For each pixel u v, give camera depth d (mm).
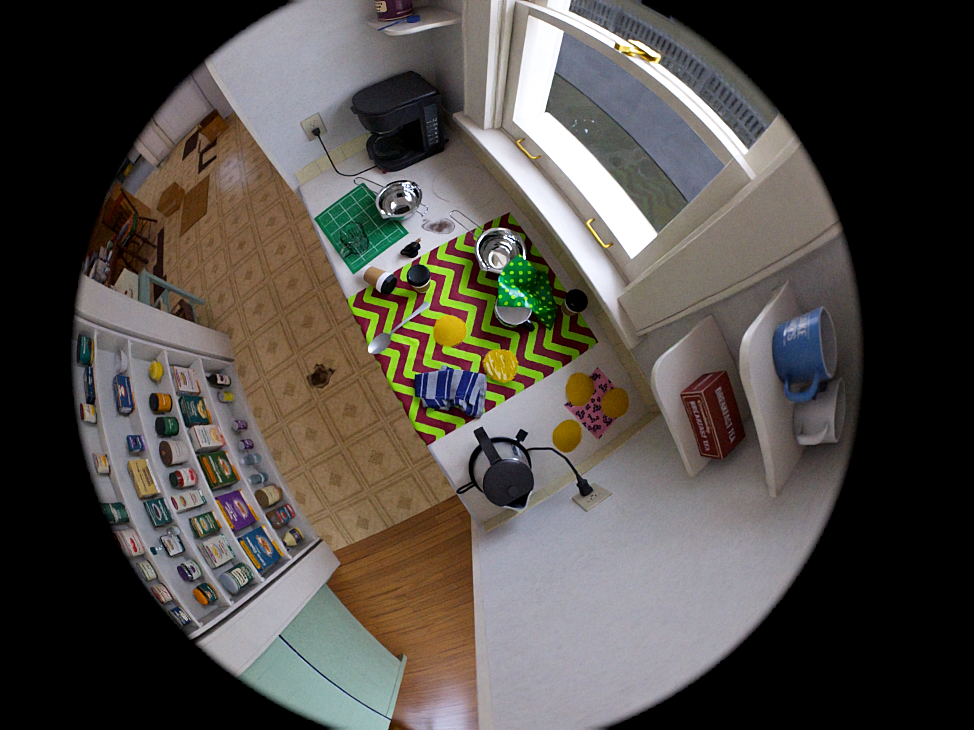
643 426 883
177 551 671
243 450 1647
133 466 660
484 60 587
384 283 952
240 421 1701
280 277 1981
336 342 1922
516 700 199
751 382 265
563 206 836
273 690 455
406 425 1860
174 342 1260
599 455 906
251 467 1702
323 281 1974
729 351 503
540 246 1038
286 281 1977
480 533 859
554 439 953
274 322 1940
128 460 688
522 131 804
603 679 178
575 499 726
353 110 768
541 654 281
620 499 598
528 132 795
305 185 1079
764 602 108
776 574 131
